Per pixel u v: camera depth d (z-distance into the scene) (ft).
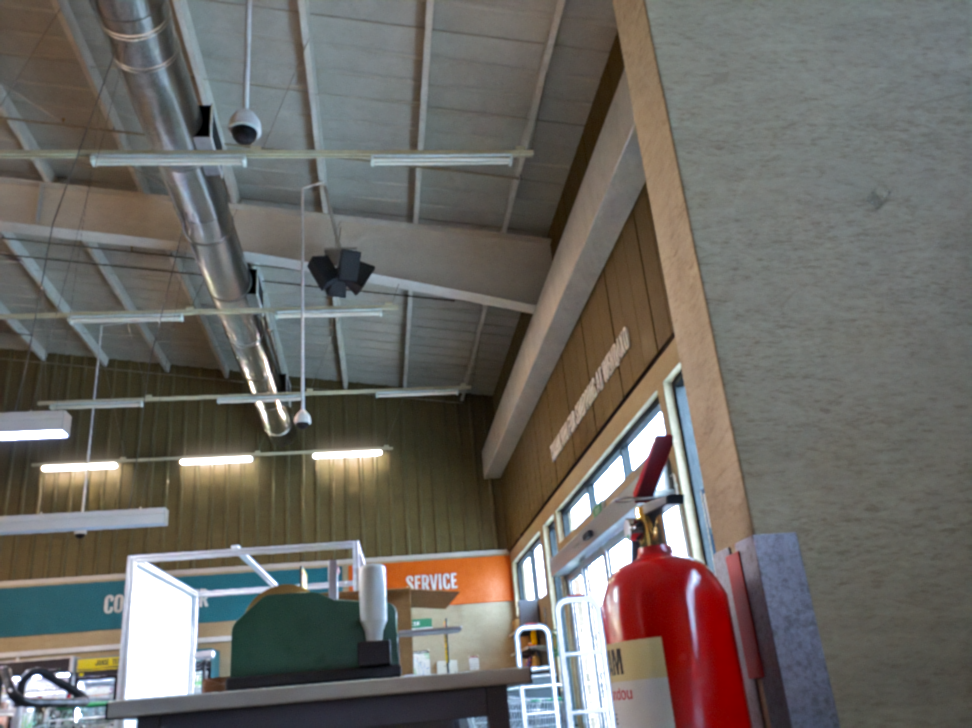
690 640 2.902
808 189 3.779
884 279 3.632
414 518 46.781
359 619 5.600
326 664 5.469
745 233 3.648
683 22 4.098
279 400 38.459
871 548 3.148
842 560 3.117
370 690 4.954
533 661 36.636
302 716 4.995
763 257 3.609
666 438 3.113
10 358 47.787
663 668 2.880
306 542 45.637
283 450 47.492
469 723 32.947
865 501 3.219
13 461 45.632
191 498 45.897
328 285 28.961
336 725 4.996
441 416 49.279
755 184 3.758
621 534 24.732
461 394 49.982
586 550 27.863
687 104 3.898
